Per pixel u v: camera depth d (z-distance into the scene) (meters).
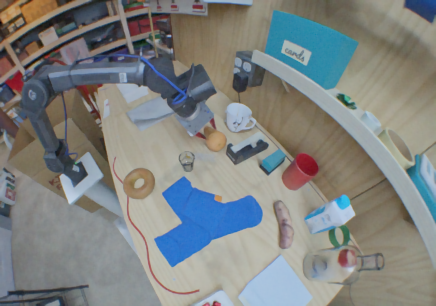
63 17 1.324
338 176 0.363
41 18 1.076
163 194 0.437
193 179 0.474
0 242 0.937
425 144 0.114
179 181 0.452
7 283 0.781
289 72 0.258
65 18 1.361
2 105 1.652
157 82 0.262
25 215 1.294
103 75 0.228
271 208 0.423
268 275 0.332
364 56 0.160
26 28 1.020
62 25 1.431
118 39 2.392
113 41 2.293
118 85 0.688
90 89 1.114
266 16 0.291
